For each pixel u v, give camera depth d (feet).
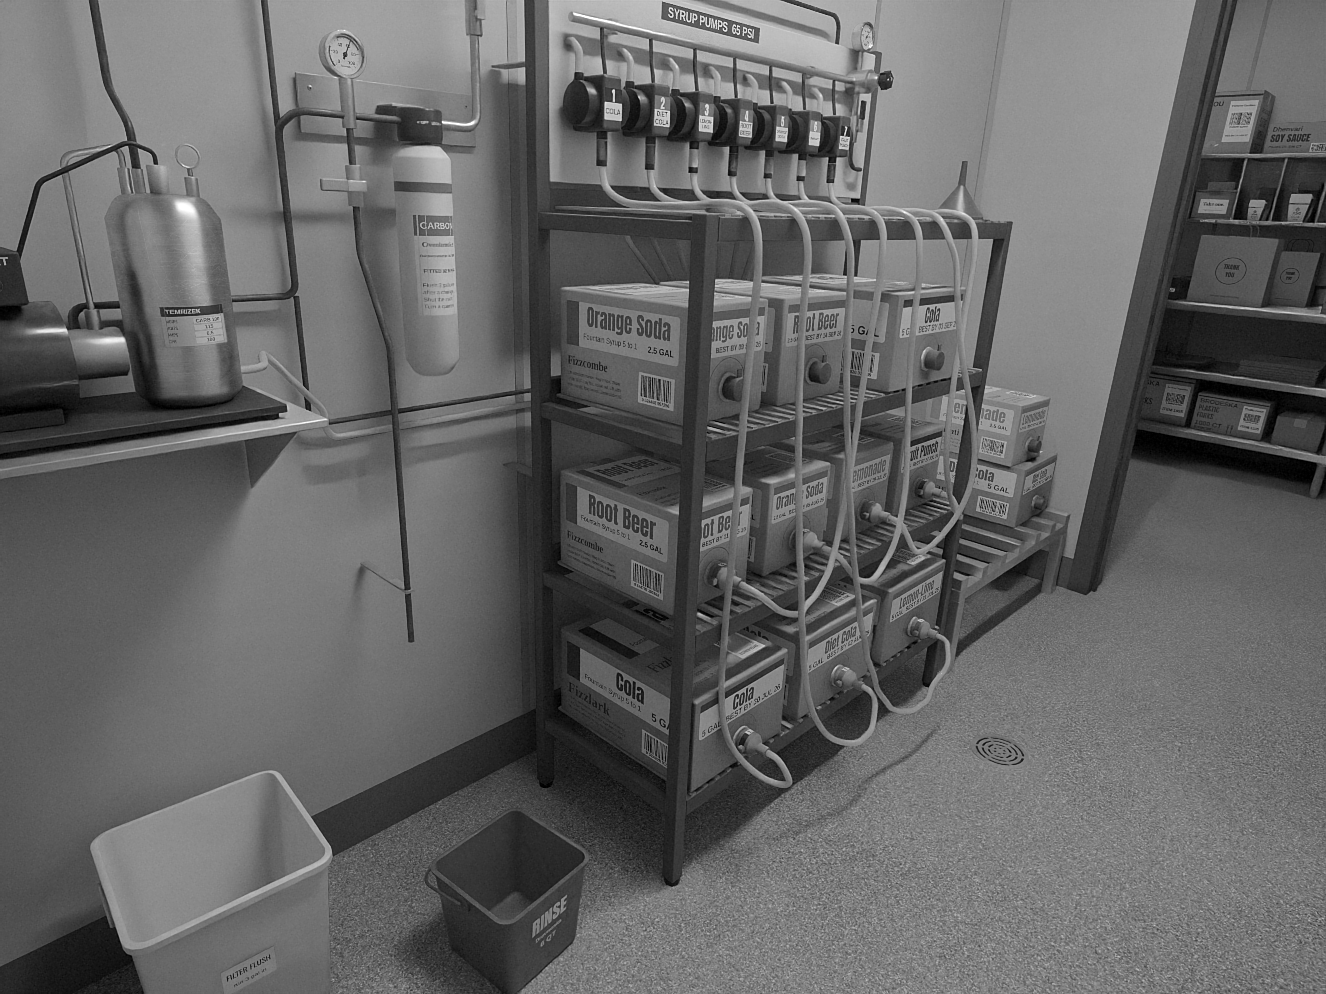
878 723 7.281
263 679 4.916
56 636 4.084
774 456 6.027
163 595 4.392
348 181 4.164
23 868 4.249
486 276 5.288
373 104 4.484
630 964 4.894
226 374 3.726
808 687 5.467
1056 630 9.036
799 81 6.289
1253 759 6.986
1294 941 5.225
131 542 4.215
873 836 5.966
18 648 3.982
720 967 4.897
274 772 4.794
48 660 4.086
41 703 4.113
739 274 7.034
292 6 4.108
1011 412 8.802
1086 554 9.796
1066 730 7.283
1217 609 9.670
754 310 4.331
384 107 4.491
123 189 3.452
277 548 4.770
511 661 6.309
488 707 6.263
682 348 4.581
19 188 3.547
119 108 3.517
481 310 5.326
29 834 4.228
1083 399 9.461
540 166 4.857
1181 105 8.222
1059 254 9.307
